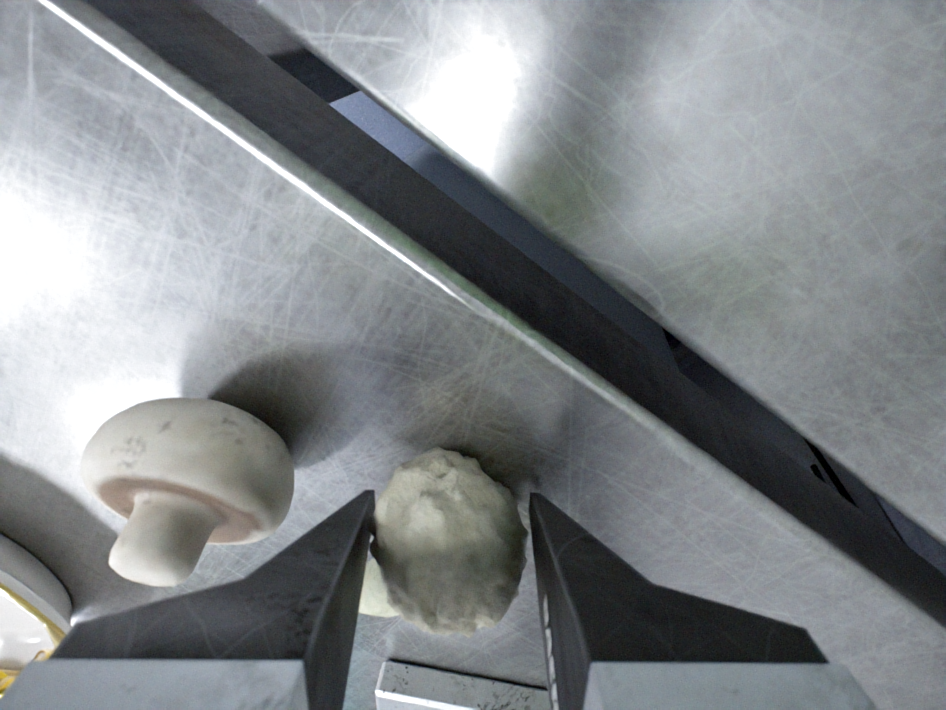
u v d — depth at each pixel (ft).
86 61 0.313
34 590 0.627
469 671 0.656
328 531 0.366
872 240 0.340
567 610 0.294
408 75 0.327
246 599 0.286
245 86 0.355
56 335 0.442
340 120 0.414
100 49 0.308
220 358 0.428
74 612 0.731
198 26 0.371
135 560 0.365
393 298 0.372
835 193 0.328
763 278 0.365
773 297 0.371
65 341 0.444
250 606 0.280
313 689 0.259
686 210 0.347
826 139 0.312
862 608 0.480
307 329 0.399
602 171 0.341
